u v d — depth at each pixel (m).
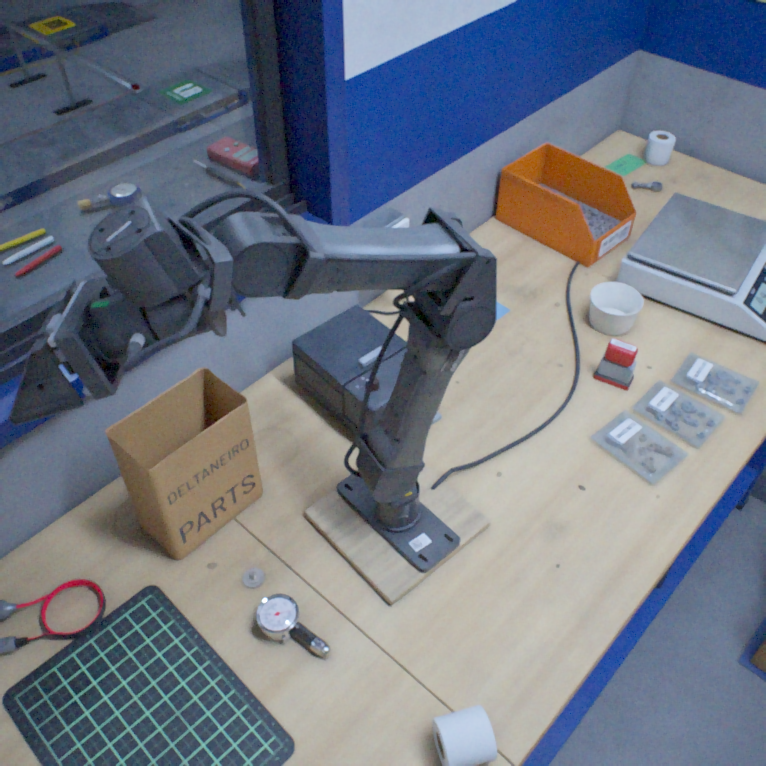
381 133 1.233
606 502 1.127
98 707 0.917
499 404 1.262
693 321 1.406
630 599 1.019
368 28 1.096
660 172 1.764
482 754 0.842
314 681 0.942
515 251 1.553
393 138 1.262
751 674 1.872
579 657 0.964
